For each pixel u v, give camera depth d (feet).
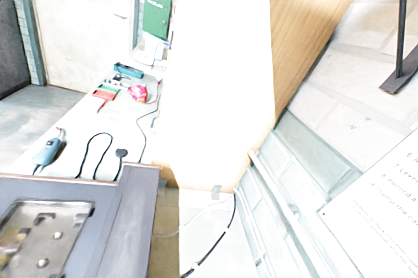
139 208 1.062
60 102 7.229
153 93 3.815
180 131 1.552
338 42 1.284
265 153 1.772
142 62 4.701
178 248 1.507
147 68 4.751
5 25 5.987
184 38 1.159
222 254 1.585
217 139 1.659
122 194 1.100
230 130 1.619
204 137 1.625
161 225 1.610
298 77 1.418
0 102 6.245
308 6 1.163
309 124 1.355
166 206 1.770
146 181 1.228
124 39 7.339
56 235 1.077
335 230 1.052
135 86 3.115
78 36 7.135
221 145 1.709
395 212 0.839
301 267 1.229
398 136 0.886
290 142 1.482
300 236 1.145
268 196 1.624
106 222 0.953
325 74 1.310
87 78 7.985
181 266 1.417
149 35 5.320
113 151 2.134
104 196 1.308
